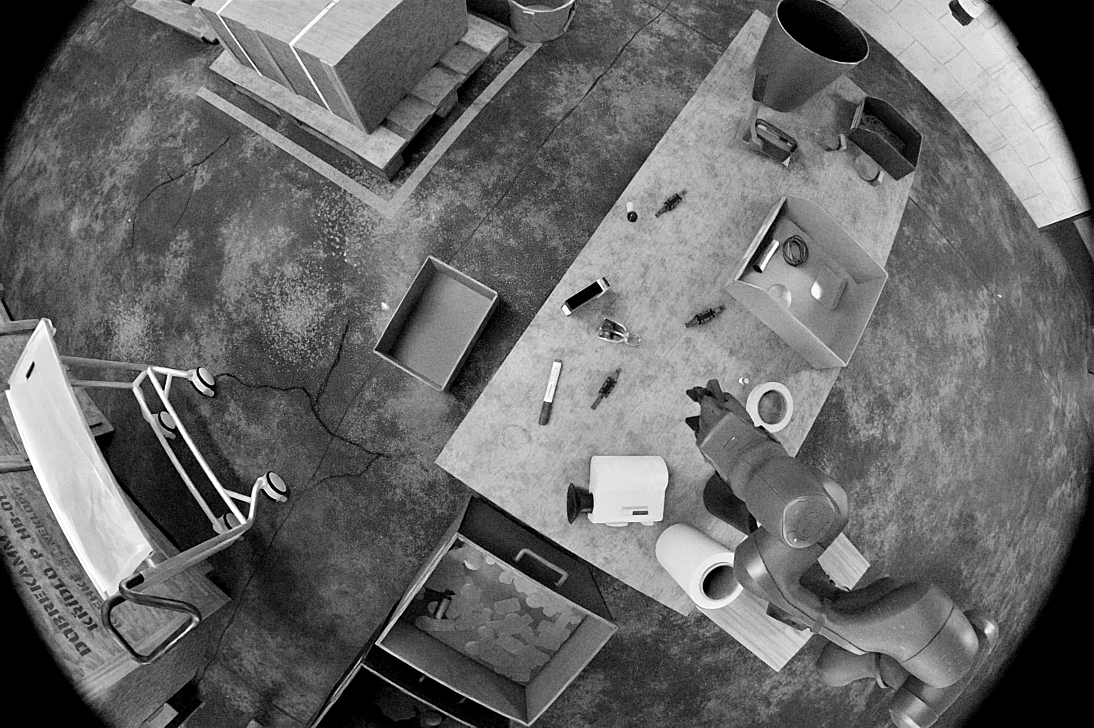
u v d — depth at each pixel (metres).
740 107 1.139
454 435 1.050
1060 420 2.065
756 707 1.856
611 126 2.016
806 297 1.103
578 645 1.375
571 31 2.048
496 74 2.013
